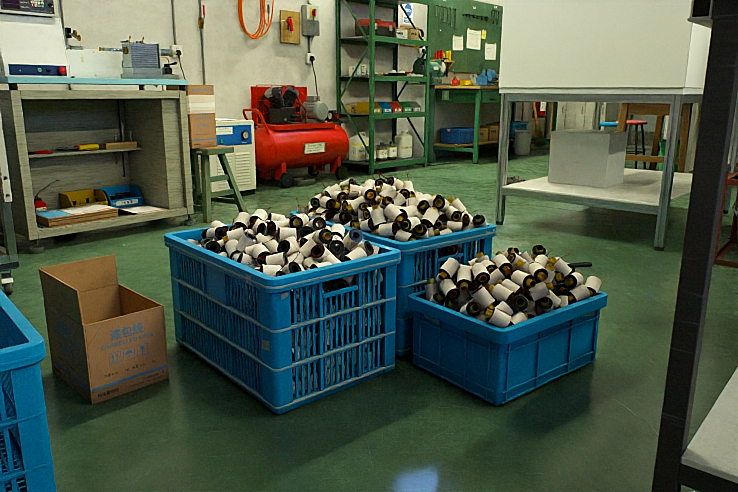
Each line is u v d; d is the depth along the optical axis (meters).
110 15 4.129
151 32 4.363
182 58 4.575
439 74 6.536
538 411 1.514
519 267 1.669
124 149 3.503
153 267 2.728
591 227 3.565
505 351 1.503
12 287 2.445
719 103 0.816
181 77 4.594
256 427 1.438
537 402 1.558
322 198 2.073
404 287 1.759
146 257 2.890
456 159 7.071
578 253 2.992
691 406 0.932
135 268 2.712
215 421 1.463
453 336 1.615
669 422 0.934
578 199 3.271
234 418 1.477
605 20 3.005
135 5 4.246
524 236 3.338
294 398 1.510
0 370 0.999
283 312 1.432
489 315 1.504
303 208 2.139
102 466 1.287
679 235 3.375
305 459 1.314
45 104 3.308
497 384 1.518
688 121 5.072
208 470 1.274
